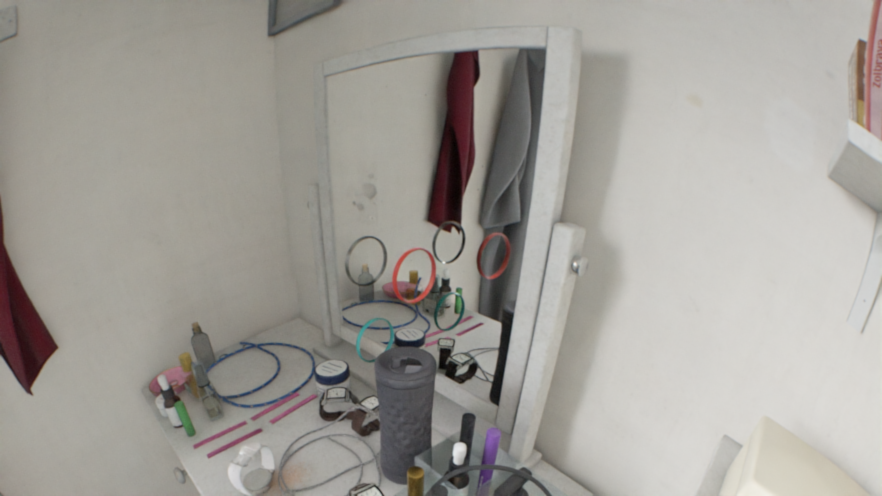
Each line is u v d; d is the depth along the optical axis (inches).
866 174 2.69
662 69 7.46
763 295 10.73
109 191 17.97
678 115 8.63
